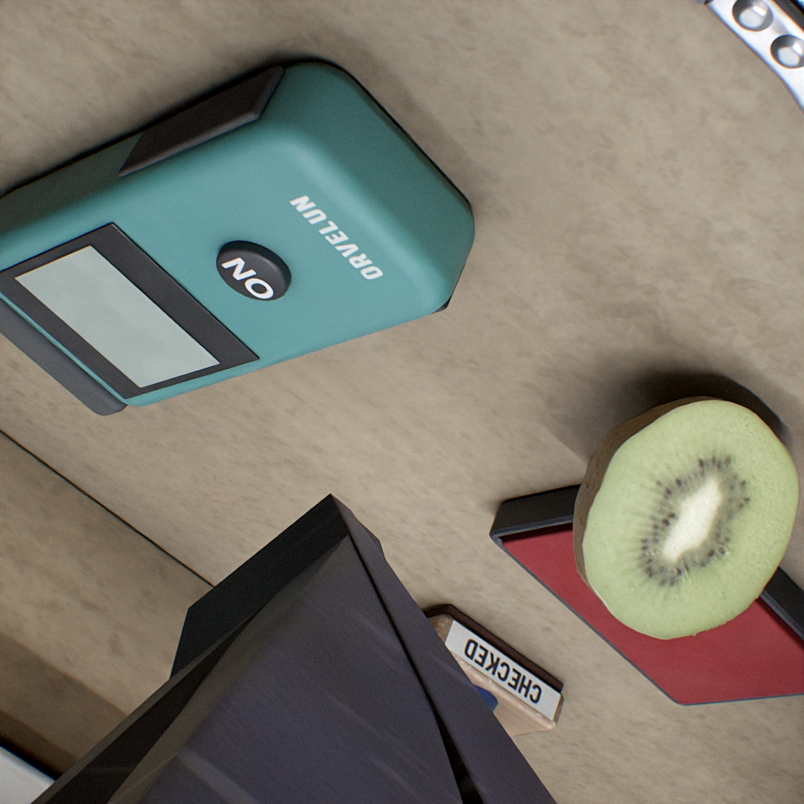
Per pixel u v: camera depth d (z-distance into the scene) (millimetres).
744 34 300
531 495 468
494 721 71
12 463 549
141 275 393
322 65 351
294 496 516
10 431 549
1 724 524
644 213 358
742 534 392
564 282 387
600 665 538
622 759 592
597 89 333
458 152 363
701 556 391
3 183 433
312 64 351
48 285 410
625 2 312
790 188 336
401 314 371
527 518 460
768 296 366
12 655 532
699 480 387
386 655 65
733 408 386
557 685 555
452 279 365
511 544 467
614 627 485
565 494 455
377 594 73
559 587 477
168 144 364
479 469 466
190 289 392
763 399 396
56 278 406
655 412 389
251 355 405
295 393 467
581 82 333
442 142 362
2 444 549
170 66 373
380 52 346
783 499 393
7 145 419
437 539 507
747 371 390
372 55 348
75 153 412
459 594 531
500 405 437
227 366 412
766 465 390
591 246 373
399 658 67
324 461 493
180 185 361
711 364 392
